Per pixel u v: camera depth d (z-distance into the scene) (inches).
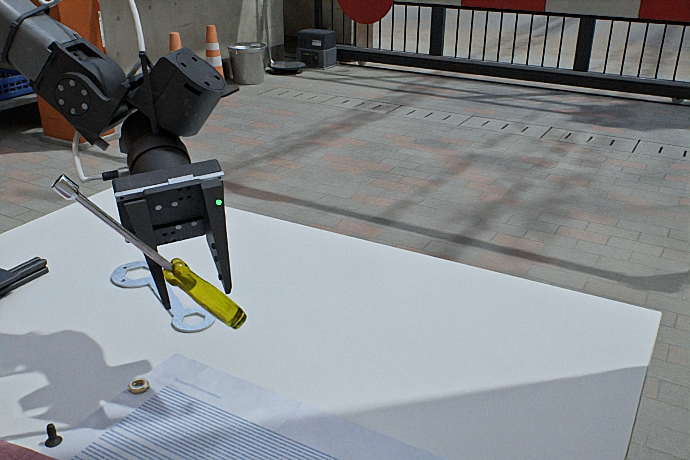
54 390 28.04
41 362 29.78
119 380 28.67
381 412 26.94
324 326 32.52
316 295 35.15
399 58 216.56
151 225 24.13
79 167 26.34
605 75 186.45
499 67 201.53
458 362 29.97
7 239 40.92
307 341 31.37
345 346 31.03
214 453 24.82
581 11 95.82
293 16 239.97
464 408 27.18
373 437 25.63
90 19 139.46
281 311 33.72
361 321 32.94
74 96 25.98
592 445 25.33
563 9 96.91
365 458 24.64
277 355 30.36
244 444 25.25
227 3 199.34
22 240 40.81
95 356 30.21
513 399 27.71
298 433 25.80
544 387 28.43
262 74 200.75
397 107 177.69
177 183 24.53
